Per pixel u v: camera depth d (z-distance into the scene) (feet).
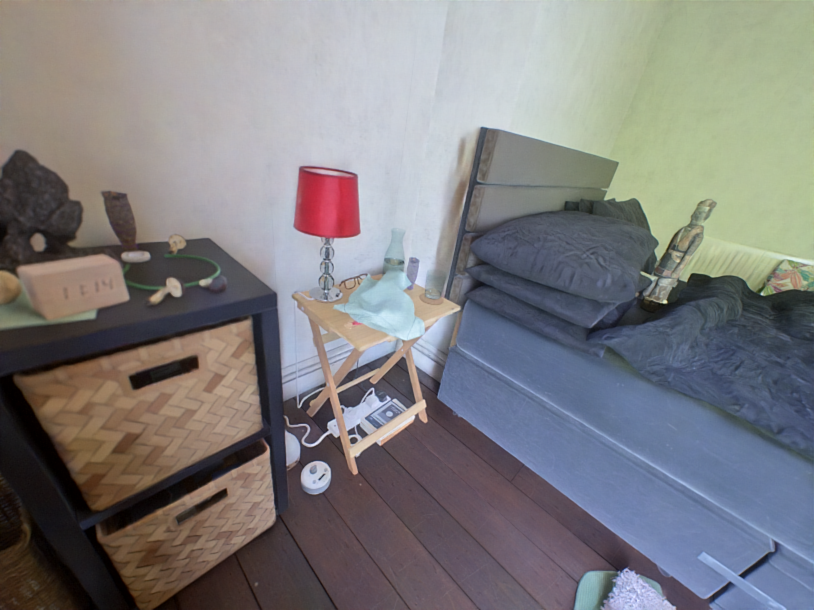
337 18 3.038
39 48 1.969
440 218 4.675
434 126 4.353
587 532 3.612
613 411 3.086
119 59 2.206
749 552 2.634
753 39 6.502
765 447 2.428
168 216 2.771
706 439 2.639
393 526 3.359
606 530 3.666
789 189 6.666
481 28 3.620
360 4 3.128
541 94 3.858
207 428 2.241
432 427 4.605
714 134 7.182
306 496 3.499
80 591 2.465
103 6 2.067
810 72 6.150
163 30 2.291
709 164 7.351
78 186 2.324
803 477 2.312
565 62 3.927
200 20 2.400
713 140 7.215
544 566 3.243
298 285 4.014
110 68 2.195
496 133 3.170
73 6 1.990
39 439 1.747
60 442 1.659
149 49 2.282
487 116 3.824
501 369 3.851
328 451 4.020
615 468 3.203
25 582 1.915
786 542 2.474
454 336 4.472
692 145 7.460
